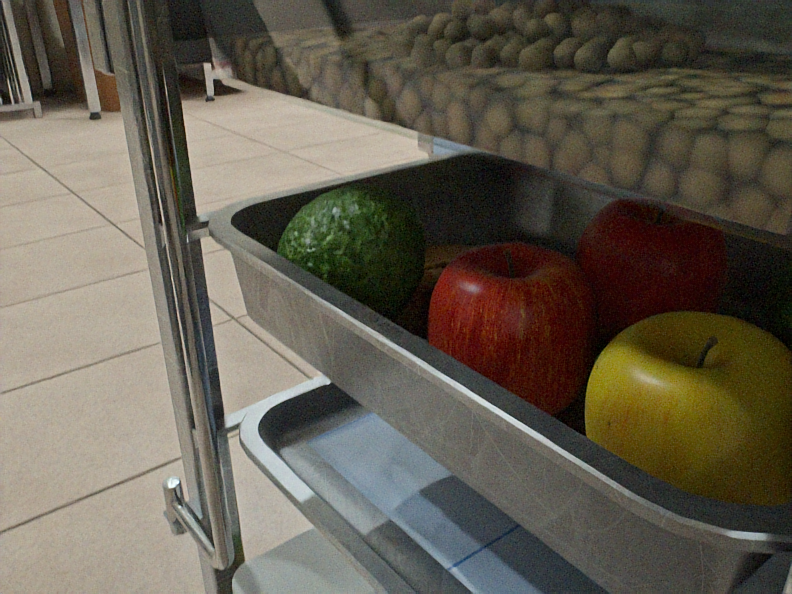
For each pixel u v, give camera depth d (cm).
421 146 187.2
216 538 40.5
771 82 21.4
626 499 19.4
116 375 114.0
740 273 42.1
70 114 286.3
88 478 92.3
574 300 30.6
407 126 26.3
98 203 188.8
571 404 34.3
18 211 184.2
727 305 42.7
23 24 311.1
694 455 23.6
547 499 24.7
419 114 25.5
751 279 41.6
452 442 28.4
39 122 274.6
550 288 30.3
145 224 40.5
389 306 35.5
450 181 48.7
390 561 37.2
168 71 37.1
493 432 25.7
